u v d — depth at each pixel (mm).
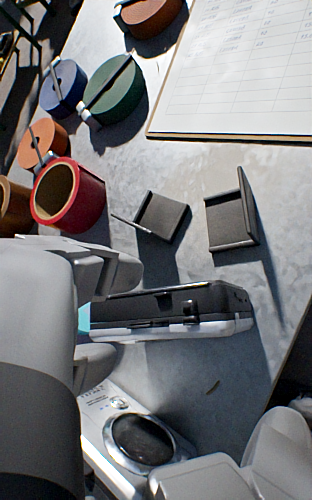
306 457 65
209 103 290
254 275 230
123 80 342
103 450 181
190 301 159
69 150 410
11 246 60
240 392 215
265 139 249
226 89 283
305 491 54
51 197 366
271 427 73
